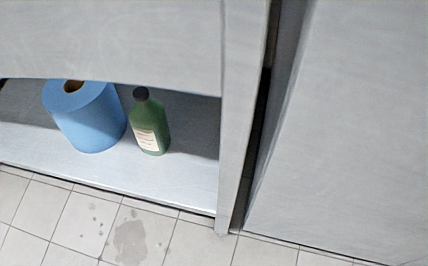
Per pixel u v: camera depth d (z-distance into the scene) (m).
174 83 0.340
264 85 1.112
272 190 0.492
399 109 0.226
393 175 0.321
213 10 0.226
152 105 0.654
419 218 0.384
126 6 0.246
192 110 0.854
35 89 1.001
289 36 0.356
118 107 0.775
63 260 0.932
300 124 0.315
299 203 0.501
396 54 0.180
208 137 0.809
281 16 0.654
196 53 0.284
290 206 0.525
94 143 0.792
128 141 0.839
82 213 0.990
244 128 0.378
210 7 0.223
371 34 0.175
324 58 0.218
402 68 0.188
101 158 0.828
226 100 0.339
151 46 0.292
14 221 1.016
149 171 0.791
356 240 0.563
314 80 0.248
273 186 0.477
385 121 0.249
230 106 0.347
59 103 0.673
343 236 0.568
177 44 0.279
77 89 0.750
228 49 0.265
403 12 0.152
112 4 0.247
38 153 0.871
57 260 0.934
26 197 1.049
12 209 1.037
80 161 0.835
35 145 0.887
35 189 1.057
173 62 0.307
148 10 0.246
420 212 0.367
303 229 0.607
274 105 0.491
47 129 0.906
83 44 0.314
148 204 0.971
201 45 0.271
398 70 0.191
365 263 0.789
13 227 1.006
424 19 0.151
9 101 1.002
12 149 0.897
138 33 0.279
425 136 0.239
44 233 0.980
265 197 0.526
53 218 0.998
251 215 0.630
